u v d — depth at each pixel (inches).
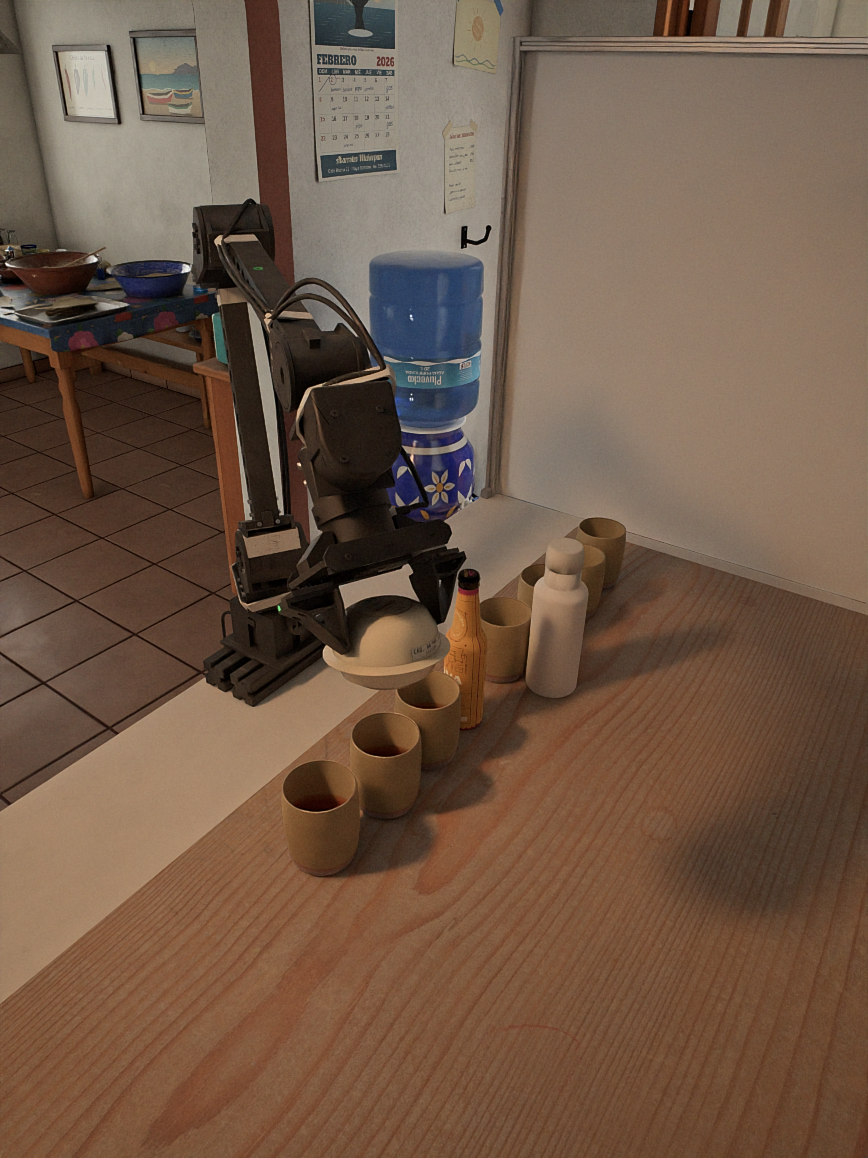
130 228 183.33
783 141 47.71
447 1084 28.67
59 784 40.43
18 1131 27.05
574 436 63.31
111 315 137.83
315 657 49.01
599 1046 29.89
